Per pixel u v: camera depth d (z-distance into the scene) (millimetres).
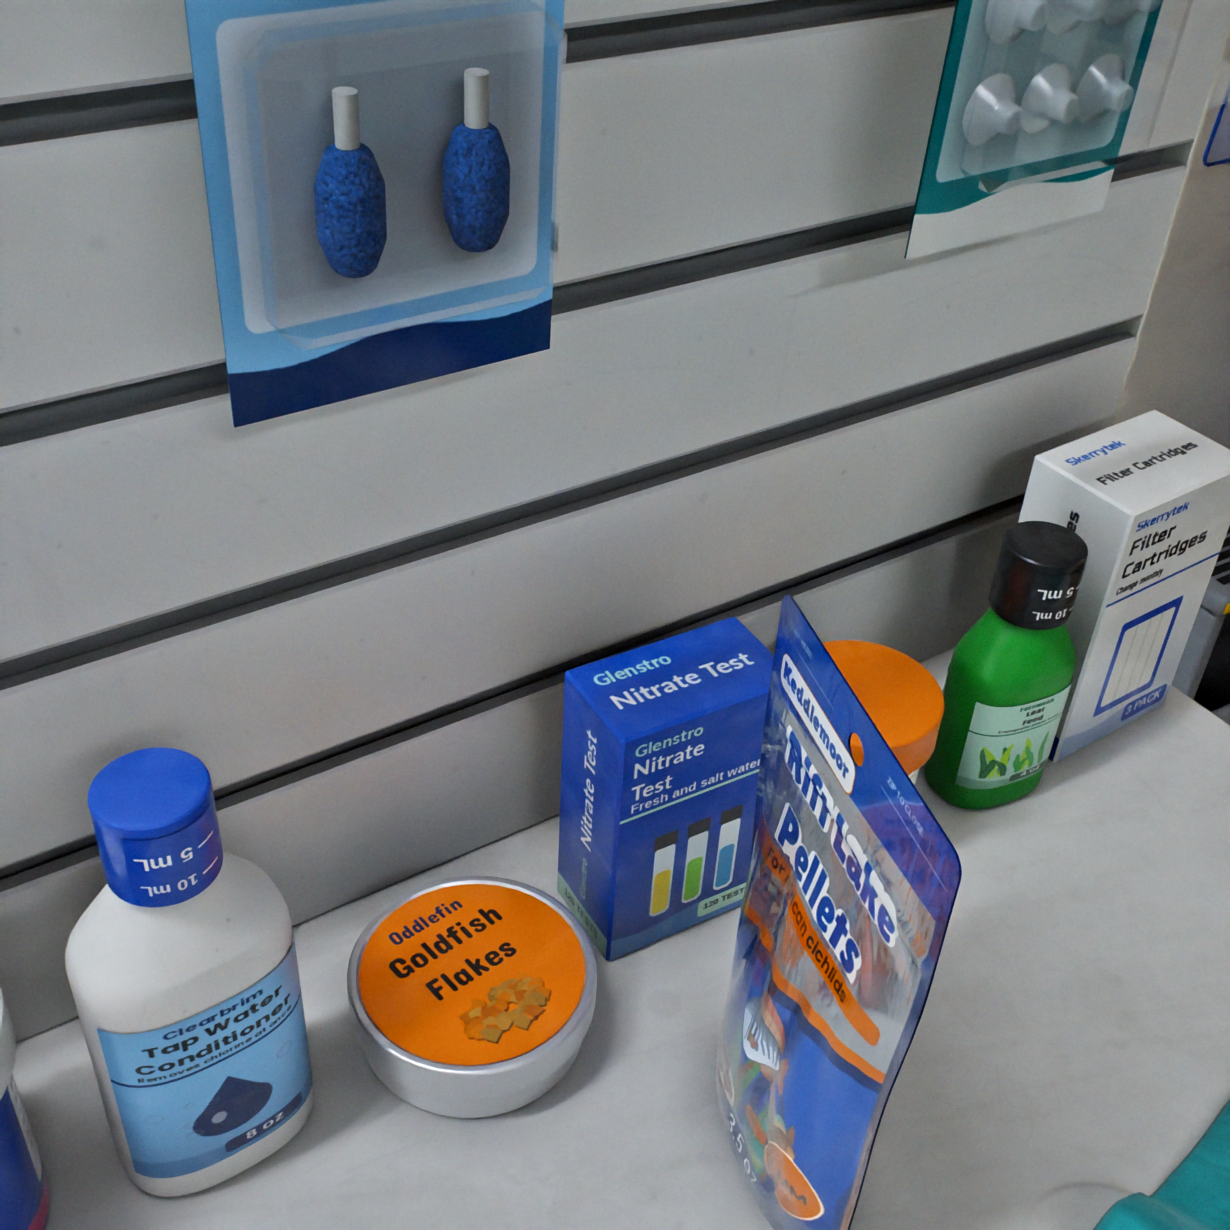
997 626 560
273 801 496
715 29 442
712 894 540
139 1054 403
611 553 522
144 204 361
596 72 412
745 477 540
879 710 535
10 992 477
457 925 504
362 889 546
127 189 357
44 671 422
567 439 481
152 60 344
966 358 575
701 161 449
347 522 449
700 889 534
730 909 554
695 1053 501
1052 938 550
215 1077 423
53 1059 488
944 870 328
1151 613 603
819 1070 400
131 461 397
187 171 362
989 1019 519
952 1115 487
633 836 495
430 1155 466
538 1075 468
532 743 555
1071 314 597
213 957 399
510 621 513
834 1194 415
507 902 513
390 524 459
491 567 493
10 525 388
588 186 431
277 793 496
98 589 413
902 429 576
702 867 527
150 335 380
